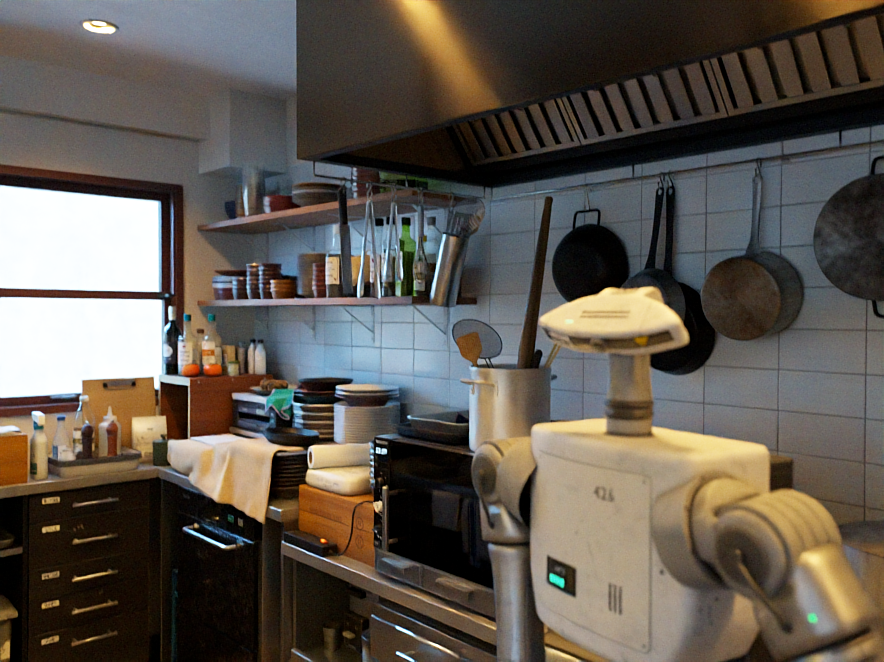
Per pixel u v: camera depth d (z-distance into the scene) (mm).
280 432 2996
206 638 3058
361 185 2934
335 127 2126
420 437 2258
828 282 1943
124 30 2860
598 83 1515
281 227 3633
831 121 1894
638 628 1010
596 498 1060
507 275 2720
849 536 1482
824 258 1832
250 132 3638
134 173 3609
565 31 1553
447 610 2059
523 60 1633
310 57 2210
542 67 1596
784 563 848
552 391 2579
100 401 3516
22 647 3093
